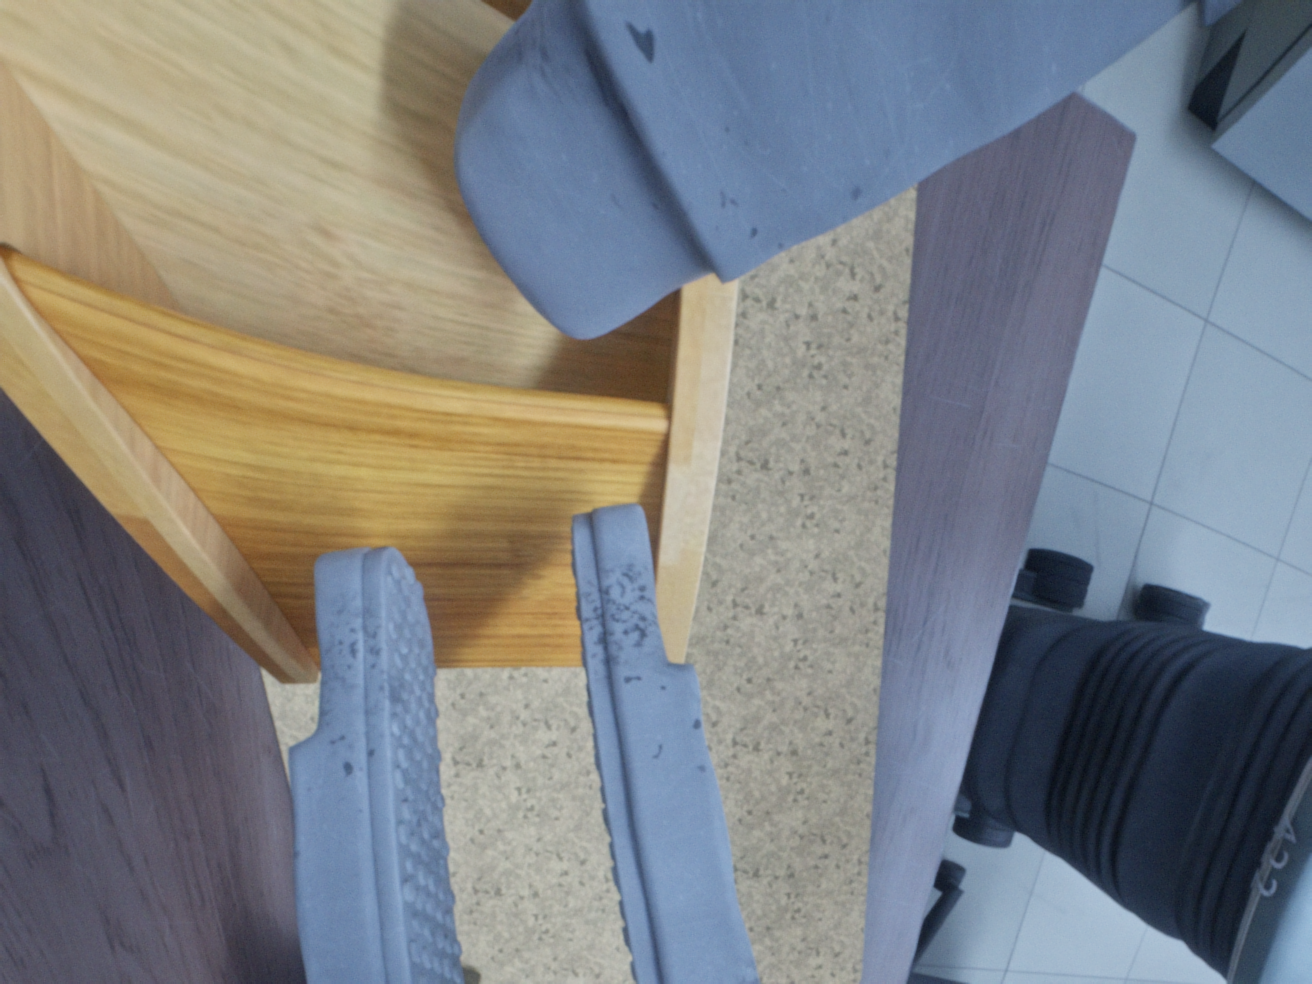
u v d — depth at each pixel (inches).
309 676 5.90
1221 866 25.81
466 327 4.46
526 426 4.14
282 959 17.18
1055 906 59.77
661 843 3.82
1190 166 35.65
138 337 3.44
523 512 4.86
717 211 3.08
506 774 16.76
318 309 4.27
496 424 4.08
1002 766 31.31
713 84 2.71
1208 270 38.39
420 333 4.45
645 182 3.14
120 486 3.84
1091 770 28.31
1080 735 29.44
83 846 14.44
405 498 4.49
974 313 14.43
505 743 16.40
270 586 5.00
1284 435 44.81
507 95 3.04
